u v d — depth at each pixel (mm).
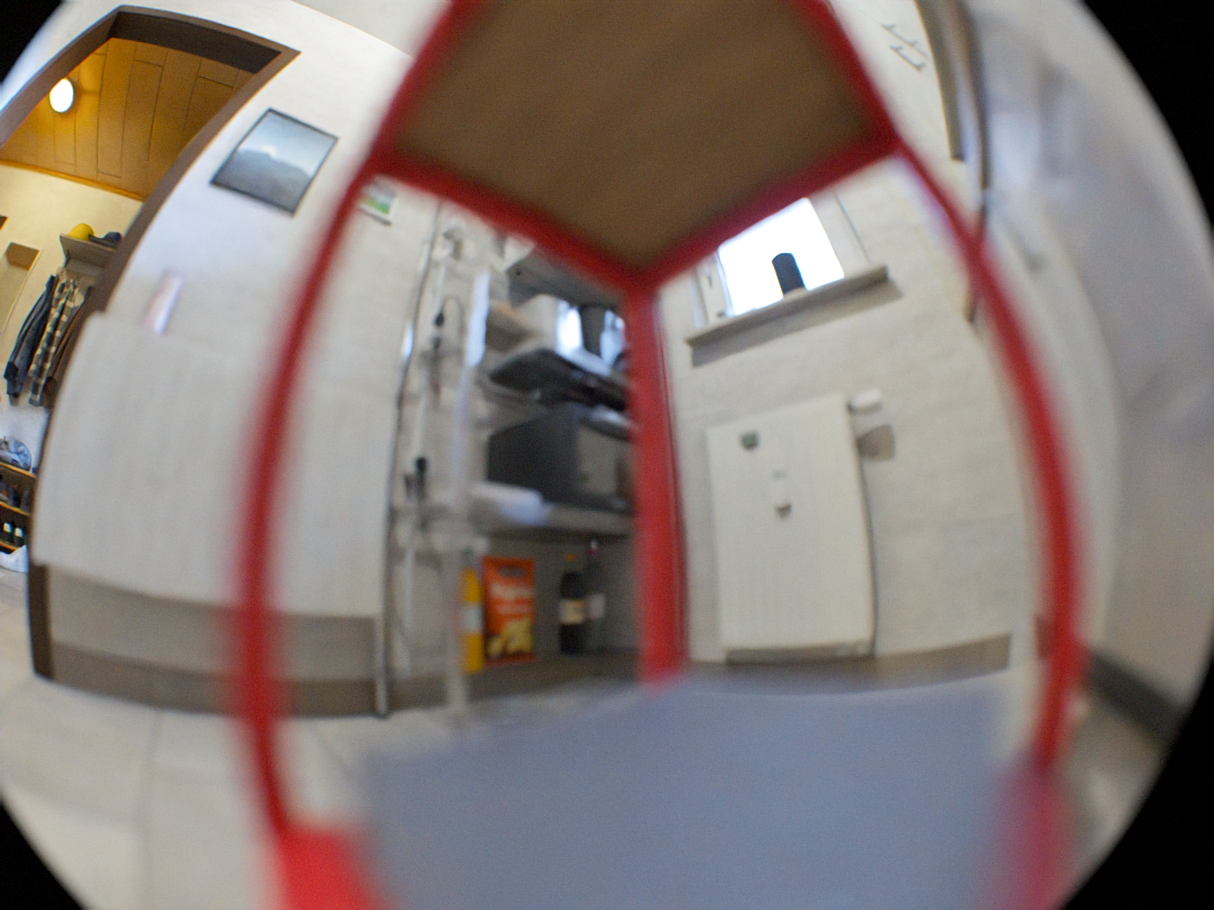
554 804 137
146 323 517
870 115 258
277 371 251
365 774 143
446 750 190
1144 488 122
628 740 213
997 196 322
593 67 287
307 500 729
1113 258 117
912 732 134
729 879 74
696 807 126
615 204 465
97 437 403
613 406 1398
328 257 292
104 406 421
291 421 251
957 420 738
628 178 424
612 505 1022
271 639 205
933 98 596
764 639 896
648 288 575
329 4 879
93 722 225
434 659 946
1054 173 162
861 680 759
